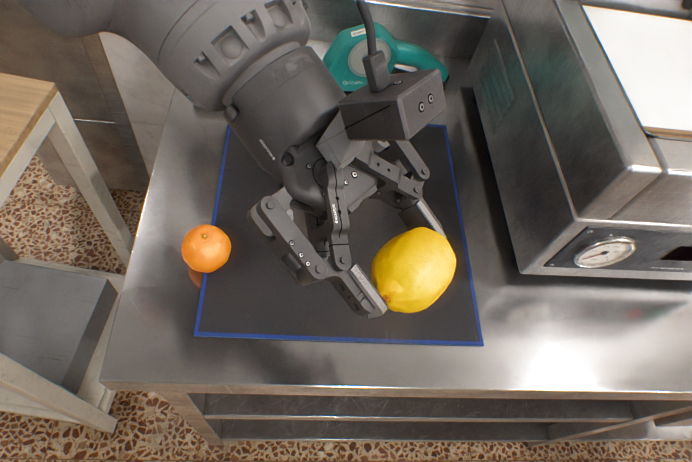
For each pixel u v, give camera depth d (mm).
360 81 761
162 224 606
